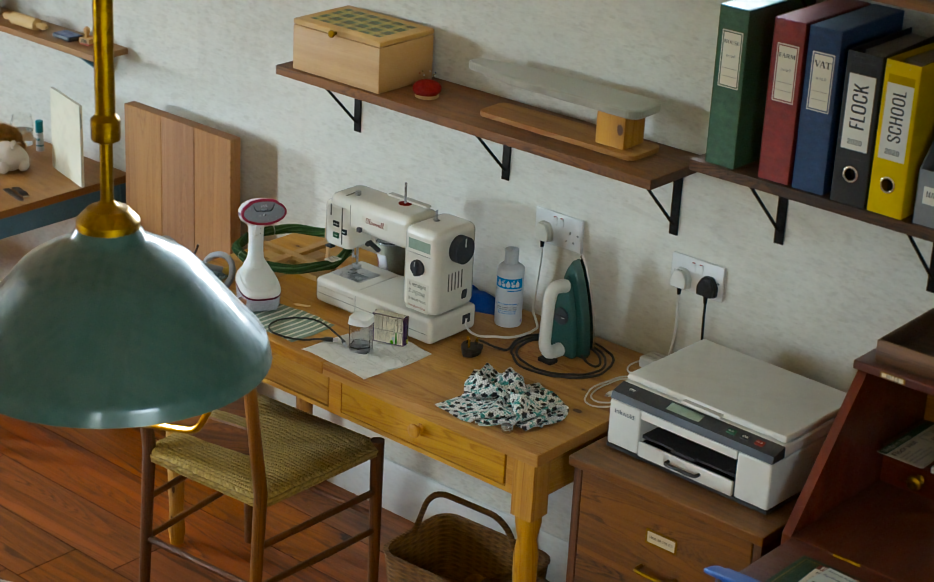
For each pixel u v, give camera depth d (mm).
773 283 4482
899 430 4190
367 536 5029
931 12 3738
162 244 2298
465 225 4733
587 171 4765
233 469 4796
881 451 4109
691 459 4151
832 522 4012
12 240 6508
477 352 4712
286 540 5388
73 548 5311
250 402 4542
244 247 5712
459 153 5036
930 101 3858
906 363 3939
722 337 4621
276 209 4820
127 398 2176
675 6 4461
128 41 5821
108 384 2178
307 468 4817
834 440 3978
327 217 4920
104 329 2196
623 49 4593
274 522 5476
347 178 5342
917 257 4210
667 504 4135
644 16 4527
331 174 5380
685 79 4496
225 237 5570
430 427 4531
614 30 4596
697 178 4548
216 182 5532
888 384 4083
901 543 3943
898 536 3968
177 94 5733
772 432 4061
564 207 4845
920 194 3869
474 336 4829
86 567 5224
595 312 4867
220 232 5579
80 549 5308
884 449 4118
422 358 4701
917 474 4111
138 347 2197
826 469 3983
